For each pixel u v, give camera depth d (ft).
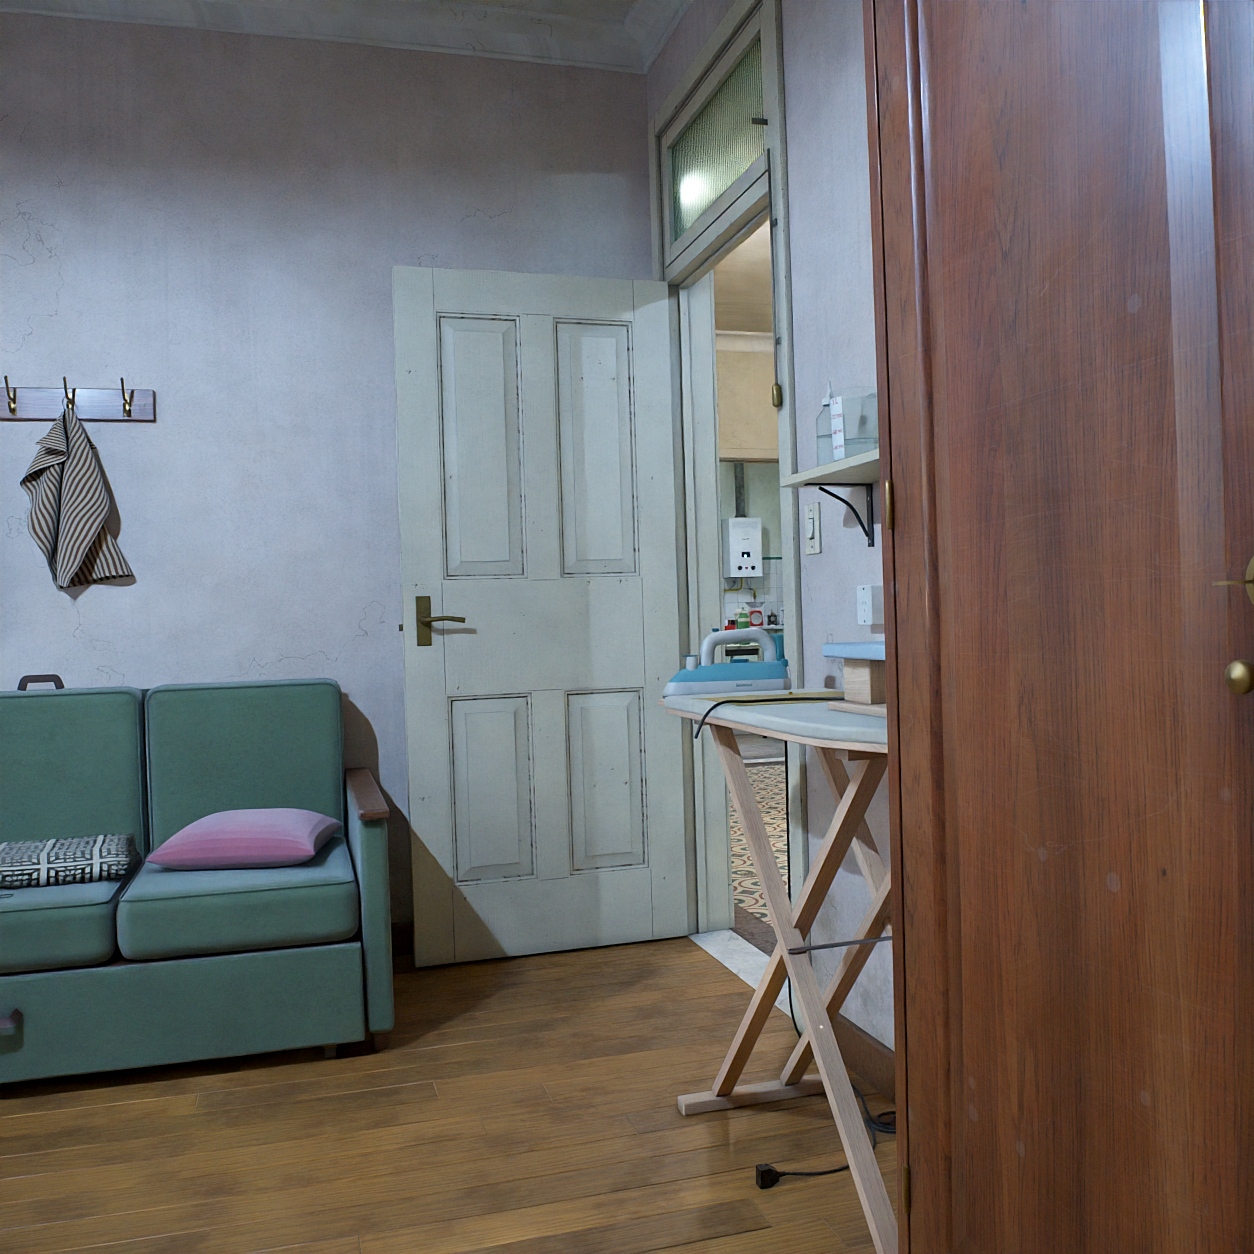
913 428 3.615
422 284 10.706
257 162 10.857
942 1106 3.578
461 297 10.818
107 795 9.822
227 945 8.221
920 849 3.655
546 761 11.065
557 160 11.704
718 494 11.798
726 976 10.255
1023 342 3.057
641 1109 7.508
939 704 3.558
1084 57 2.769
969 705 3.368
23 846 8.941
